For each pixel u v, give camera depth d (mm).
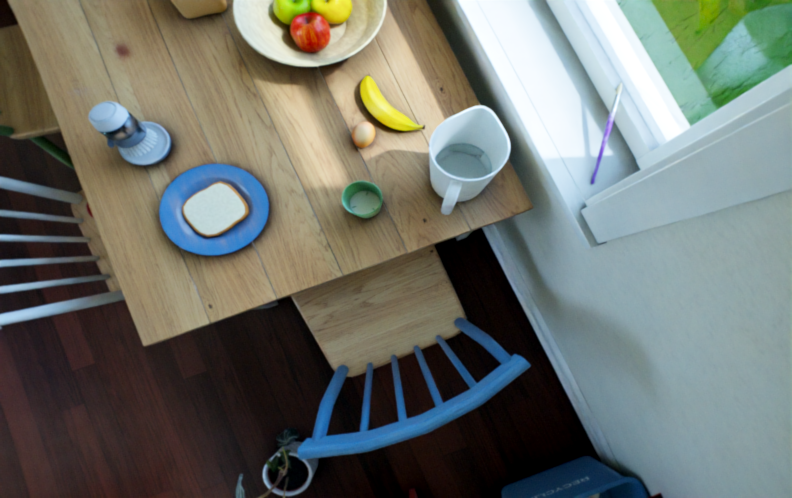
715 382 734
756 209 496
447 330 1296
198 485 1670
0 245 1794
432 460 1676
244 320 1748
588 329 1221
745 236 530
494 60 928
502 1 945
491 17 940
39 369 1729
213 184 1031
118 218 1041
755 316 574
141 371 1726
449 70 1081
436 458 1677
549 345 1681
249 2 1040
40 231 1800
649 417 1087
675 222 647
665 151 800
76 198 1336
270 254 1027
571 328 1366
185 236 1017
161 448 1688
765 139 424
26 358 1735
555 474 1597
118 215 1041
